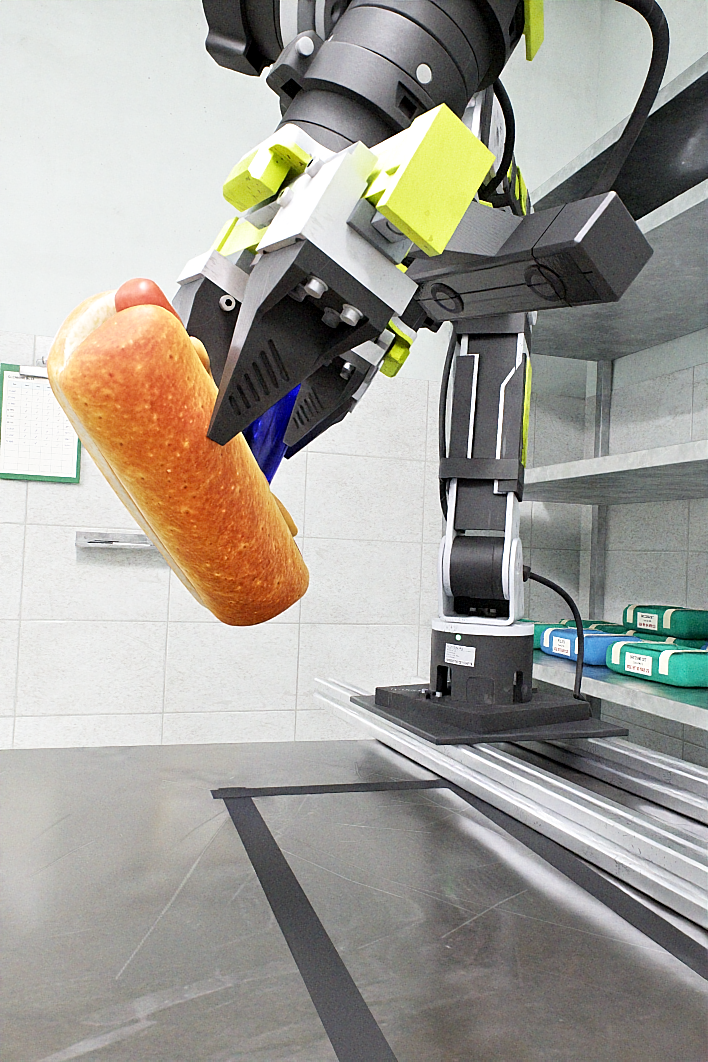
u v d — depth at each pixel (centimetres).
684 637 151.2
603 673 138.1
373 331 24.8
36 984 32.9
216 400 26.6
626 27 205.1
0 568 168.3
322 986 33.4
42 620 170.7
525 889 44.2
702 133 129.5
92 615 173.7
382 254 24.4
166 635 178.5
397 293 24.8
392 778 64.8
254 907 40.5
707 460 110.7
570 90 212.8
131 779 61.7
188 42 182.4
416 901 42.0
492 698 71.0
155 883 43.0
